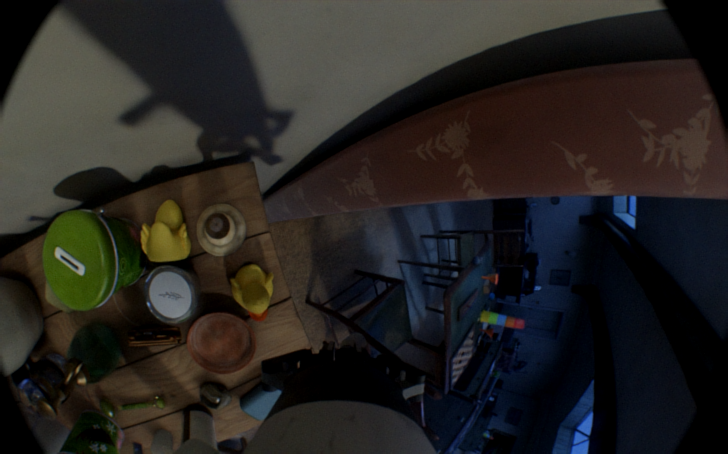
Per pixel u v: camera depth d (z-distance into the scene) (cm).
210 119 15.1
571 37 5.3
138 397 12.7
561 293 301.9
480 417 377.4
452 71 16.3
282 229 107.0
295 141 31.5
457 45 11.5
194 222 23.2
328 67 13.8
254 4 5.1
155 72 5.7
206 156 23.2
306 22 7.9
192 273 21.4
